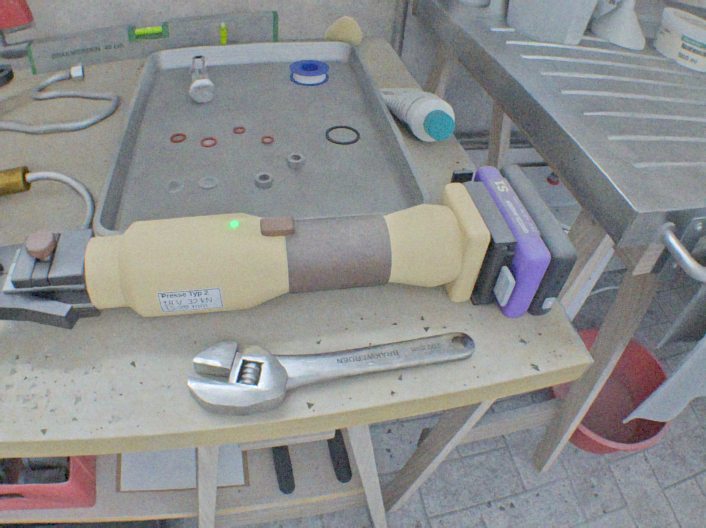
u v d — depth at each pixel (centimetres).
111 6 72.8
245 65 69.1
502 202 38.9
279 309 39.3
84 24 73.4
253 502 74.9
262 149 54.0
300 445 83.0
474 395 36.4
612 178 44.0
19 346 34.0
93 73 67.1
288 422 33.0
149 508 71.7
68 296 34.8
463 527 100.7
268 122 58.1
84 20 72.9
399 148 51.8
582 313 147.8
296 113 60.0
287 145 54.8
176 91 62.6
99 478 73.8
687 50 71.4
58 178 45.1
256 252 34.6
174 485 74.9
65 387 32.2
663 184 44.5
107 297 33.8
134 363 34.4
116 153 47.5
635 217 40.5
